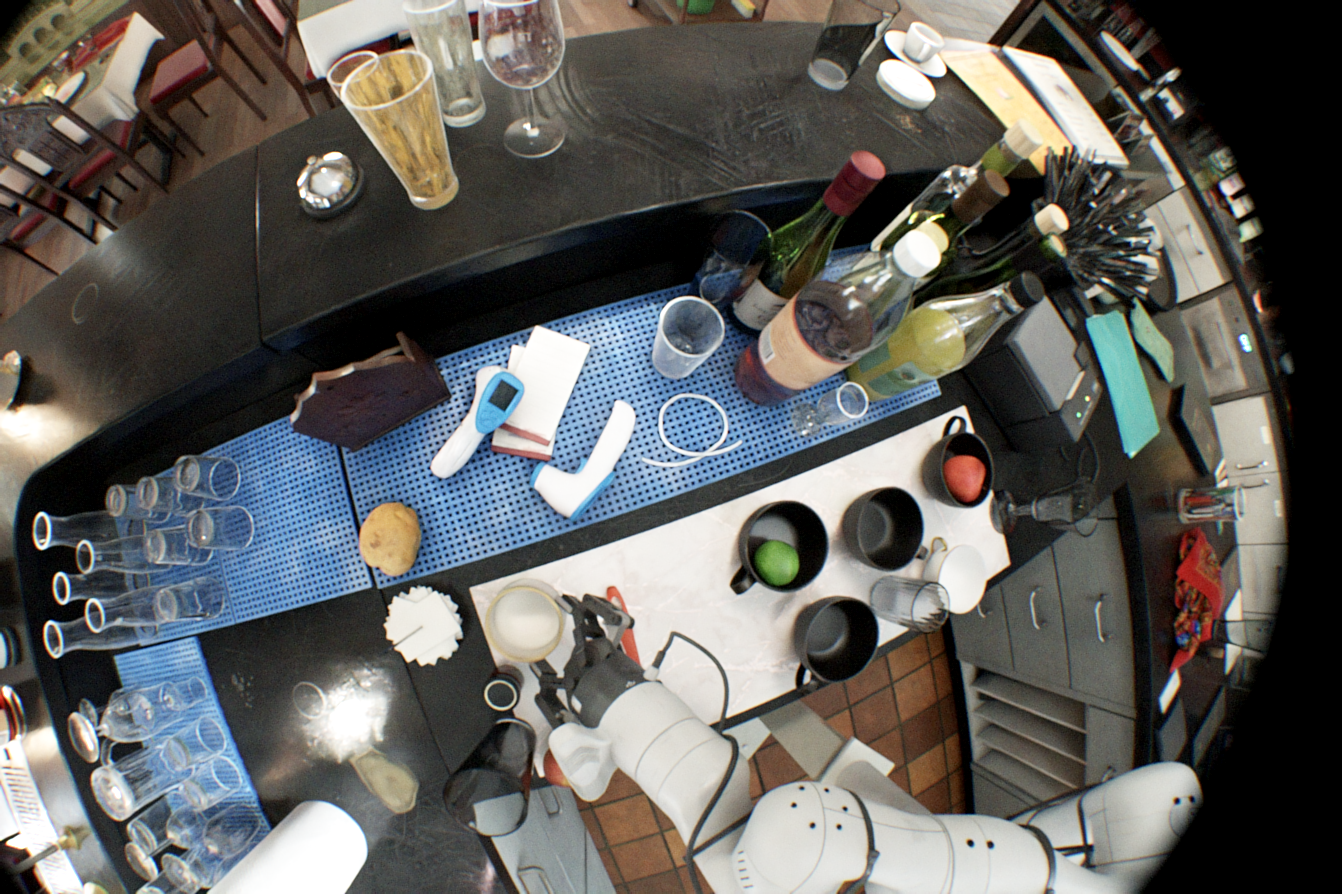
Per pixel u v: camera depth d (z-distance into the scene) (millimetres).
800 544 530
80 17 1197
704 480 554
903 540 513
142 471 565
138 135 1343
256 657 526
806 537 523
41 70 1291
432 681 525
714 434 562
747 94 475
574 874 853
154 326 431
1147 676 504
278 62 1129
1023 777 947
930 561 512
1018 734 1044
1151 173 513
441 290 507
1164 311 585
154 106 1320
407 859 482
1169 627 506
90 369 425
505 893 475
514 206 445
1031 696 961
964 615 1180
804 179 454
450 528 545
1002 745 1047
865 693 1366
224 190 460
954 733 1325
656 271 604
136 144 1336
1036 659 874
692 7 1492
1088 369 456
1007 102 490
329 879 381
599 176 451
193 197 460
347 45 1105
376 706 519
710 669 525
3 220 1039
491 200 446
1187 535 531
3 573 380
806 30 504
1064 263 462
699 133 462
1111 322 599
